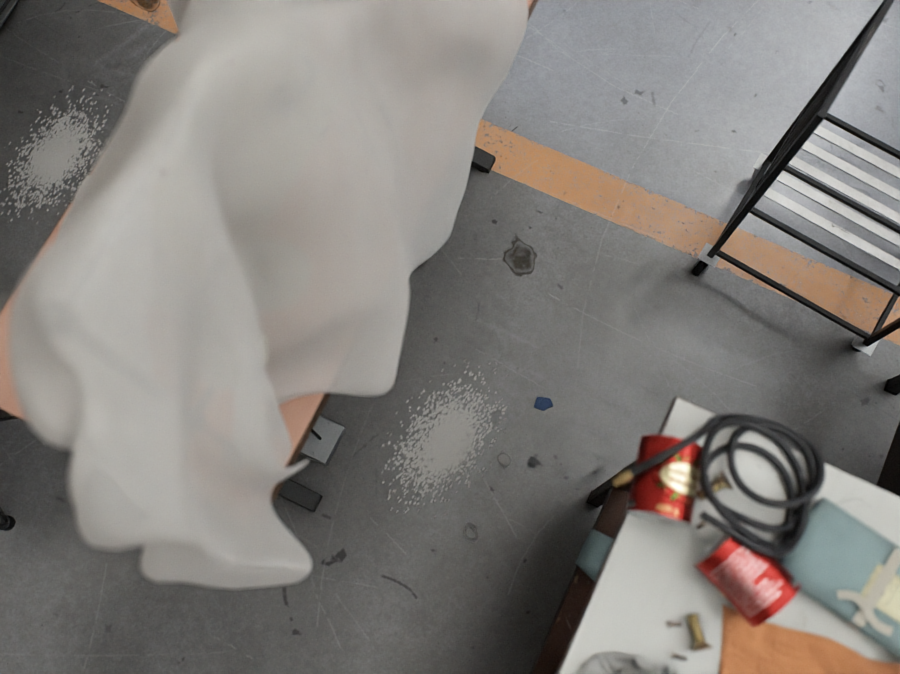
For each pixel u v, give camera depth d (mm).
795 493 1351
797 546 1319
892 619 1295
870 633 1290
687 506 1280
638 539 1344
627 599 1322
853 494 1362
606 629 1311
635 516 1342
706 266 2363
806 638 1304
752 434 1385
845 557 1314
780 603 1235
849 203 2335
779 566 1262
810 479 1357
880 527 1350
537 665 1820
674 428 1387
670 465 1284
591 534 1857
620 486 1894
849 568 1310
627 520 1351
